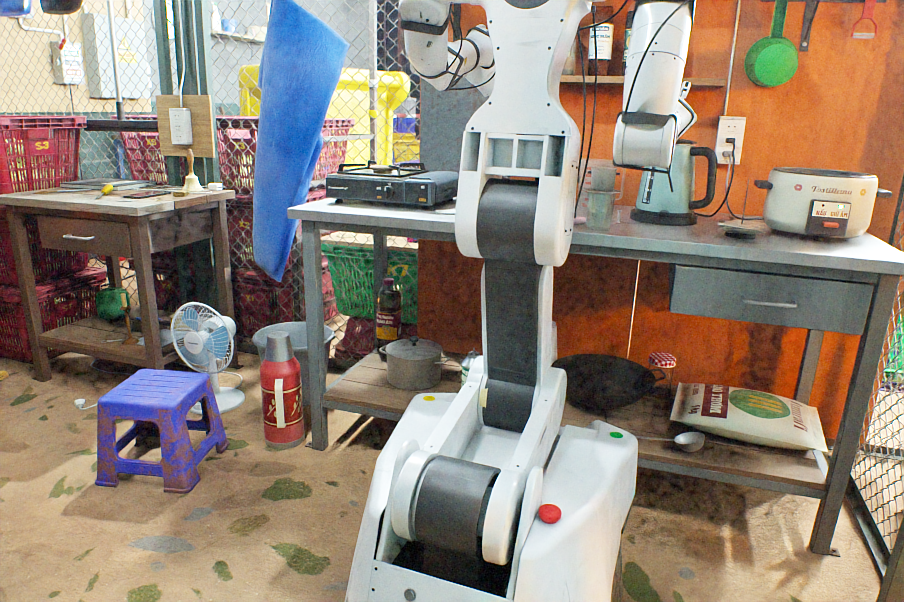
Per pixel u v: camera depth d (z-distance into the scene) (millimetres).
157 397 1716
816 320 1386
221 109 3441
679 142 1580
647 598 1384
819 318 1383
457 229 1139
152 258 2960
